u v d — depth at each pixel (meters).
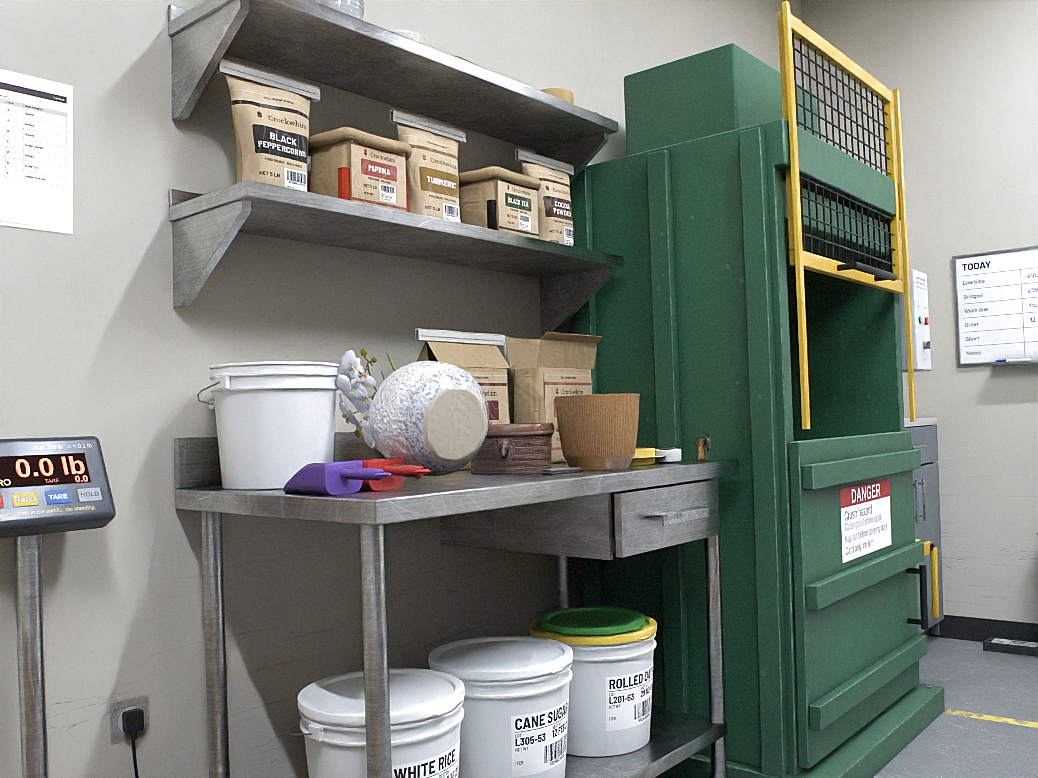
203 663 1.826
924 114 3.953
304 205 1.724
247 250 1.949
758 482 2.307
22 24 1.606
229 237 1.697
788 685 2.281
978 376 3.809
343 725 1.561
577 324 2.681
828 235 2.629
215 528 1.766
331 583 2.079
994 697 3.051
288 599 1.989
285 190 1.692
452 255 2.287
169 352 1.802
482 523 2.159
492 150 2.568
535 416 2.325
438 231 1.995
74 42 1.678
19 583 1.504
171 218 1.803
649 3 3.253
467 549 2.421
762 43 3.962
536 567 2.634
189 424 1.829
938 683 3.241
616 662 2.070
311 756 1.617
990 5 3.772
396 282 2.271
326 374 1.744
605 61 3.020
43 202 1.624
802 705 2.267
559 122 2.454
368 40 1.884
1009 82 3.727
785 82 2.349
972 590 3.817
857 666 2.523
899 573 2.819
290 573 1.996
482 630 2.451
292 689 1.985
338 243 2.089
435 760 1.603
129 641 1.712
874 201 2.792
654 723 2.292
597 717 2.069
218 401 1.722
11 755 1.539
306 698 1.657
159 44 1.810
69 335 1.653
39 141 1.622
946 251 3.895
